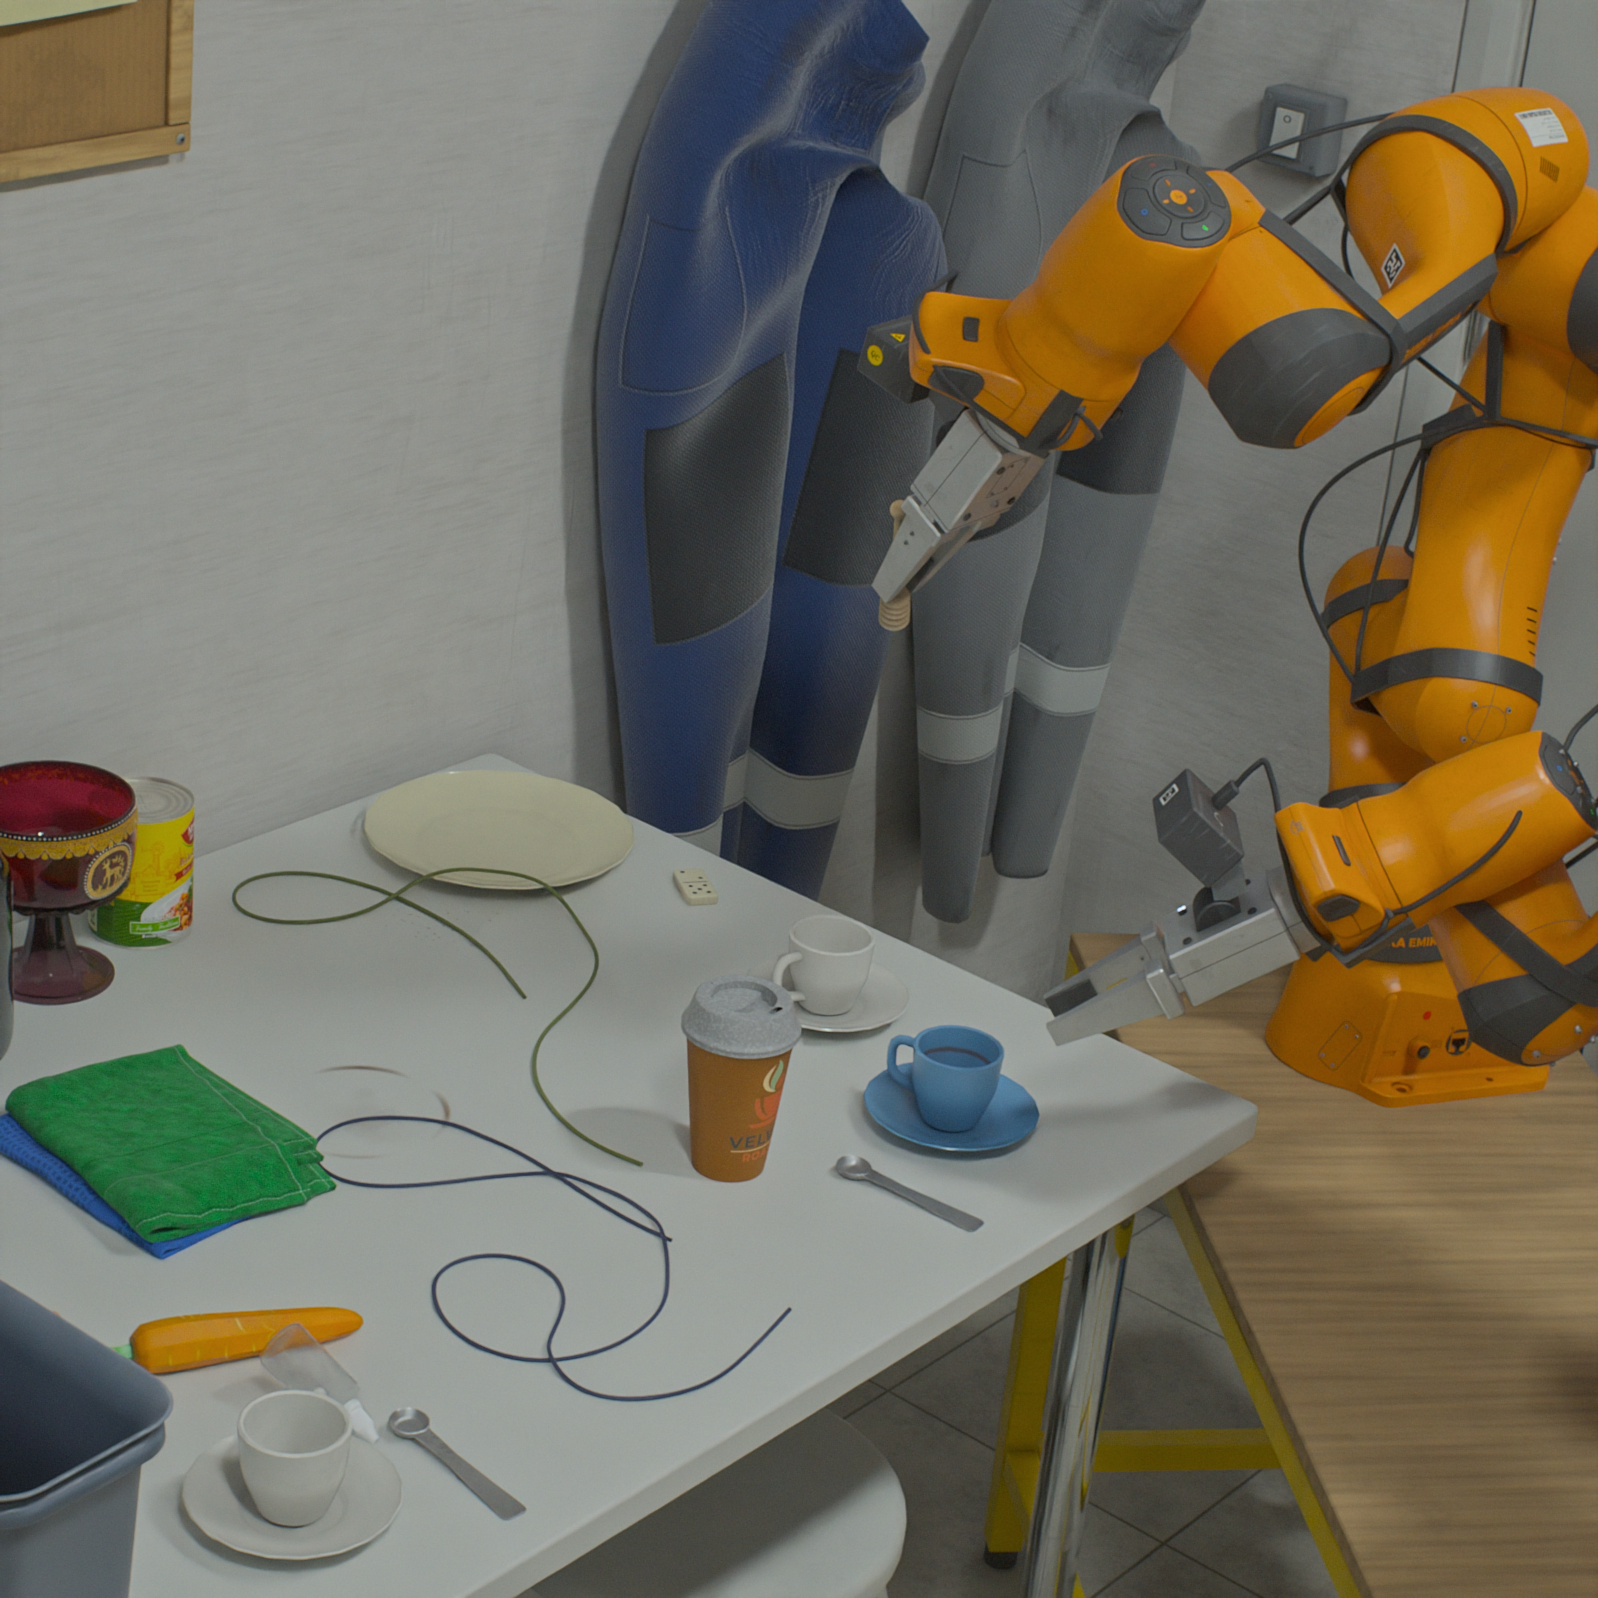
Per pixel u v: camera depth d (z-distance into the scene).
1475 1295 2.250
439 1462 1.818
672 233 2.517
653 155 2.519
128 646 2.352
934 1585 2.916
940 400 2.028
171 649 2.386
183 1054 2.154
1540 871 2.059
